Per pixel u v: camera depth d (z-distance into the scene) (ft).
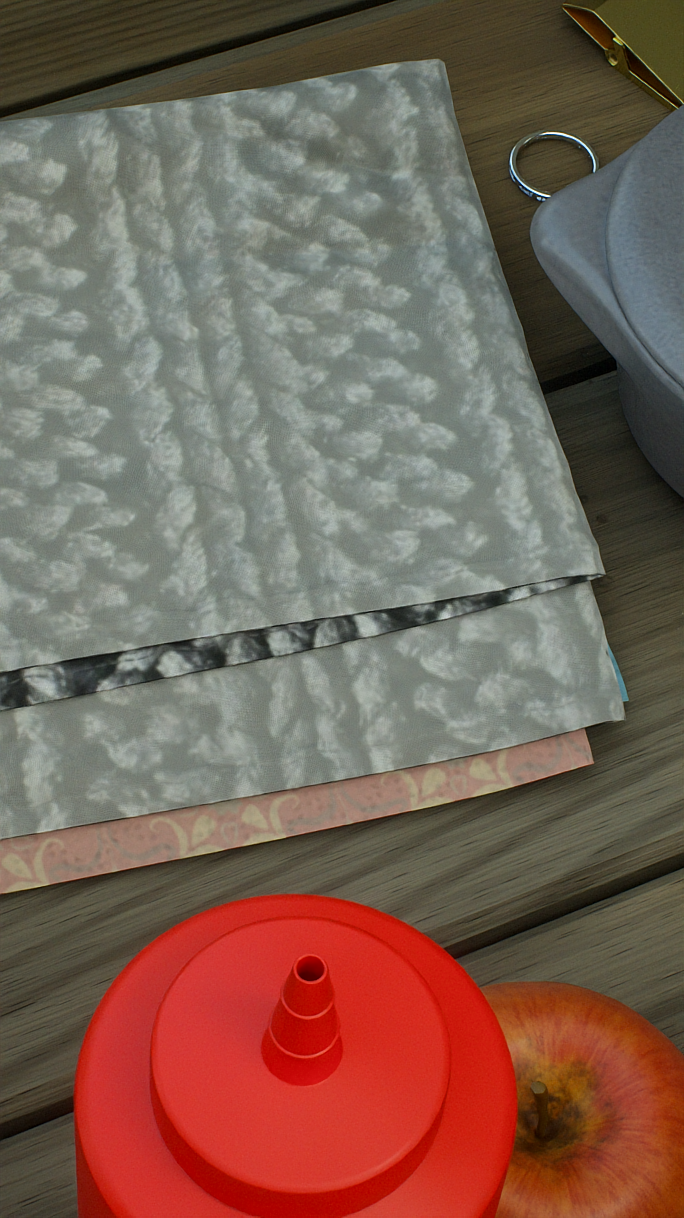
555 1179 1.546
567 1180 1.546
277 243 2.056
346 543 1.922
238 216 2.064
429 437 1.968
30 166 2.049
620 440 2.037
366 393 1.989
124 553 1.907
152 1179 1.170
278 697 1.871
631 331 1.886
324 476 1.951
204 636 1.877
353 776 1.856
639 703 1.920
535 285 2.109
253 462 1.953
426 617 1.900
